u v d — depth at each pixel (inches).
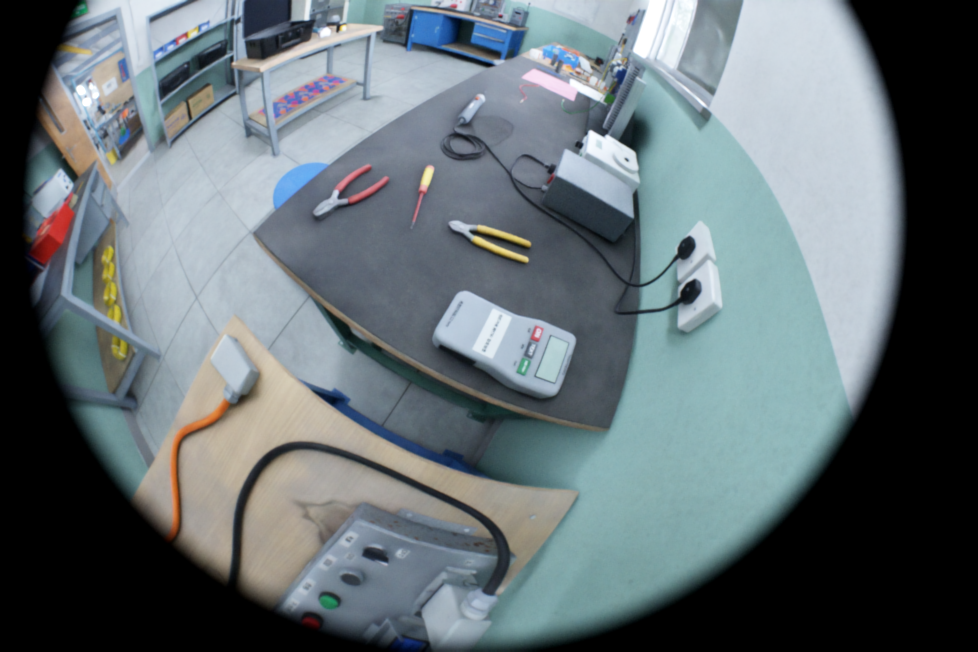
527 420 26.54
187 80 49.08
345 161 23.06
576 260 20.97
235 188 54.30
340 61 120.12
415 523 5.71
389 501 6.93
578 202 22.02
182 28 30.70
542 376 12.70
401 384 37.95
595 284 19.74
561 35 124.67
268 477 4.89
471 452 31.26
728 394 4.58
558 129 35.58
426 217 20.80
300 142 70.77
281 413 9.05
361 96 94.20
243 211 50.86
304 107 71.65
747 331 5.77
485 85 40.70
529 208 23.73
